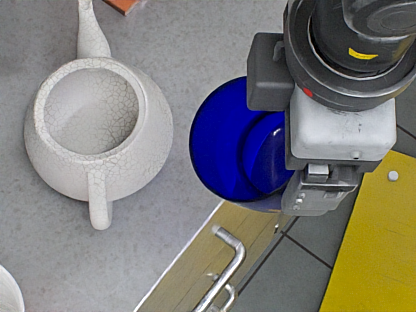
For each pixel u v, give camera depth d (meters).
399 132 1.859
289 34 0.475
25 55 0.925
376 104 0.491
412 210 1.799
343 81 0.474
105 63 0.837
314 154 0.508
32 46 0.927
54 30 0.933
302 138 0.491
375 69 0.463
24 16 0.937
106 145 0.891
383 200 1.805
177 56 0.925
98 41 0.872
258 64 0.509
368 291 1.754
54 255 0.867
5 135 0.901
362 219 1.794
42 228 0.874
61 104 0.898
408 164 1.826
